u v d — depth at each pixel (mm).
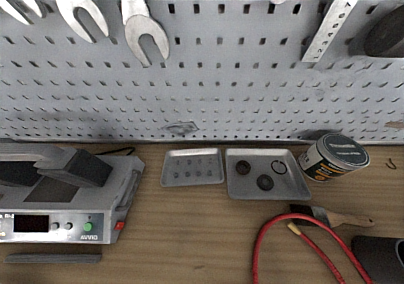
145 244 305
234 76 255
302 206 344
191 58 229
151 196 374
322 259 288
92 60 233
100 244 304
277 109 324
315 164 370
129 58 230
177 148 484
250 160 450
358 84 266
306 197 346
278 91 281
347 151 329
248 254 294
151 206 357
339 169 327
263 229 314
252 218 339
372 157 460
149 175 415
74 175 245
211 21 188
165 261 286
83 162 262
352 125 370
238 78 258
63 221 281
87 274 273
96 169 292
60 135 431
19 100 308
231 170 425
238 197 340
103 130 400
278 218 324
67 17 158
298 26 191
